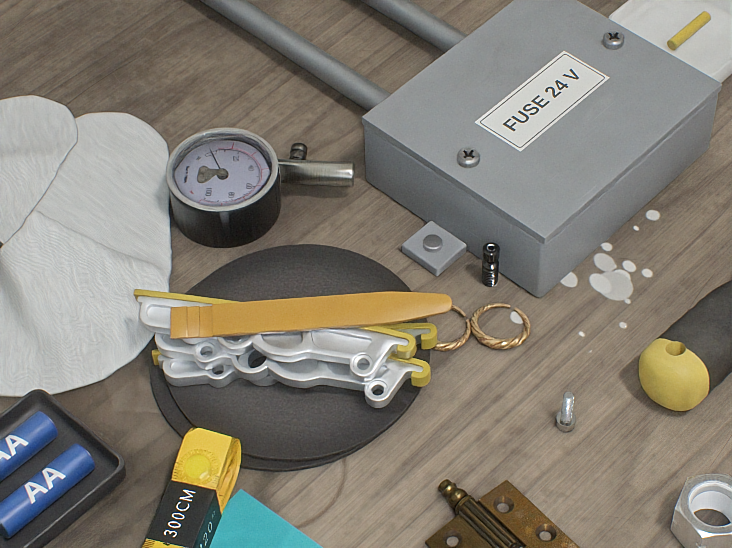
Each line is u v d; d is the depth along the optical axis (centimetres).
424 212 84.8
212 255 84.4
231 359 77.5
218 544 73.9
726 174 86.9
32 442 75.8
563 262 81.6
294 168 85.0
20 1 96.8
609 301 81.9
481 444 76.9
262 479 76.0
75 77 92.8
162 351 78.2
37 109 90.9
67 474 74.6
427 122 83.4
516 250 80.8
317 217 85.8
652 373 76.1
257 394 78.3
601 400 78.3
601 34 87.0
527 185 80.5
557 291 82.4
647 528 73.9
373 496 75.3
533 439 77.0
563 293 82.3
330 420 77.2
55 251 81.5
